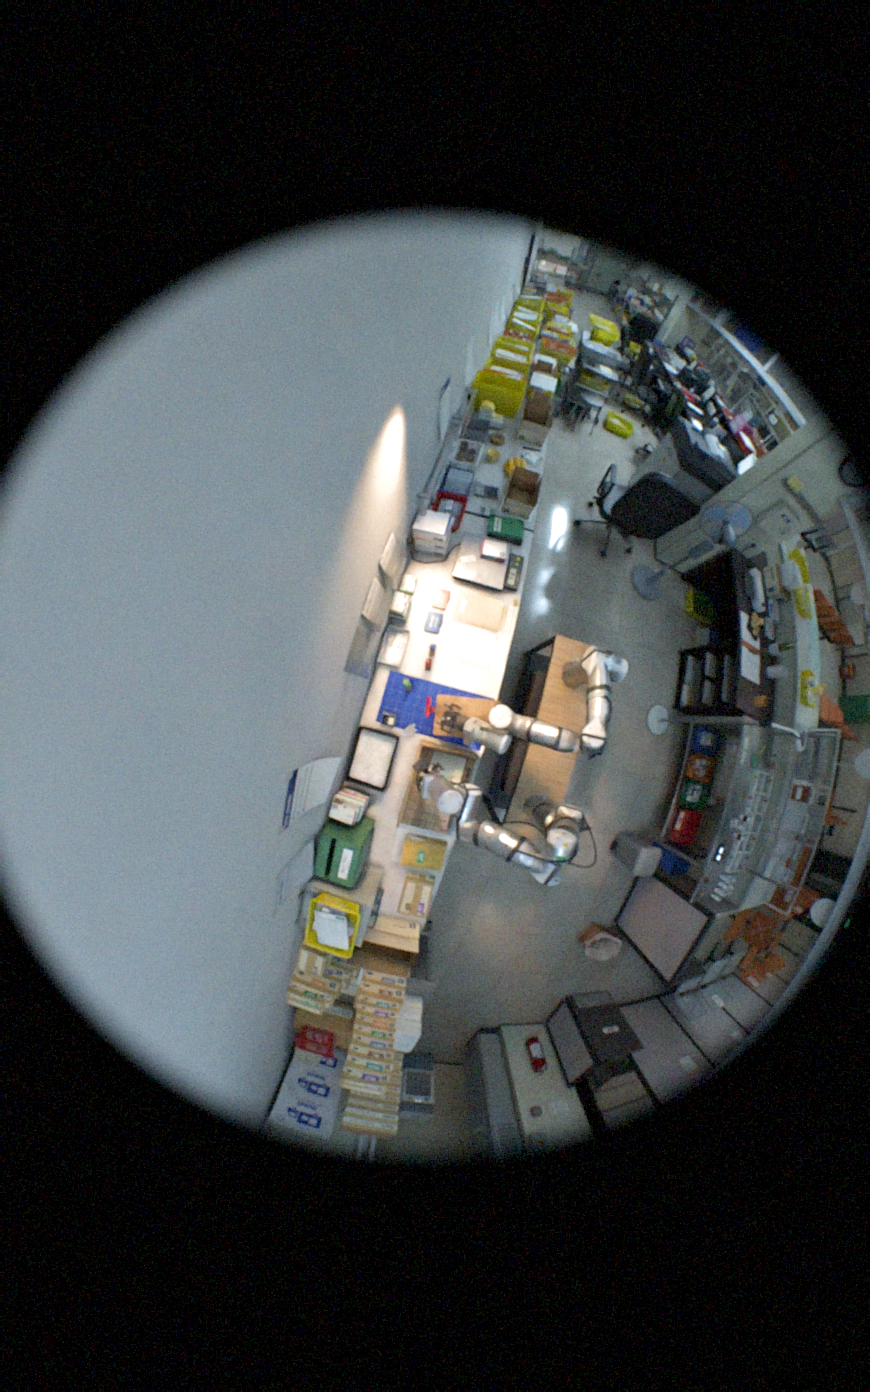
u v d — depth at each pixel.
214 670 0.357
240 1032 0.409
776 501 0.861
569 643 1.529
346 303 0.206
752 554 1.417
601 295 3.113
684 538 1.777
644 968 1.899
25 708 0.089
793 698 1.179
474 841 0.909
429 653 1.383
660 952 1.290
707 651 1.840
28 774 0.088
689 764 1.827
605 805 2.072
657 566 2.222
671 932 1.315
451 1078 1.542
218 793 0.412
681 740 2.102
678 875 1.753
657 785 2.076
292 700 0.645
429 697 1.329
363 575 0.875
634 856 1.715
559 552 2.224
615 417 2.272
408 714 1.382
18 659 0.078
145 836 0.241
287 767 0.694
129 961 0.155
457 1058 1.811
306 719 0.755
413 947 1.094
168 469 0.168
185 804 0.326
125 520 0.149
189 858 0.333
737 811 1.253
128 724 0.216
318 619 0.666
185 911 0.307
